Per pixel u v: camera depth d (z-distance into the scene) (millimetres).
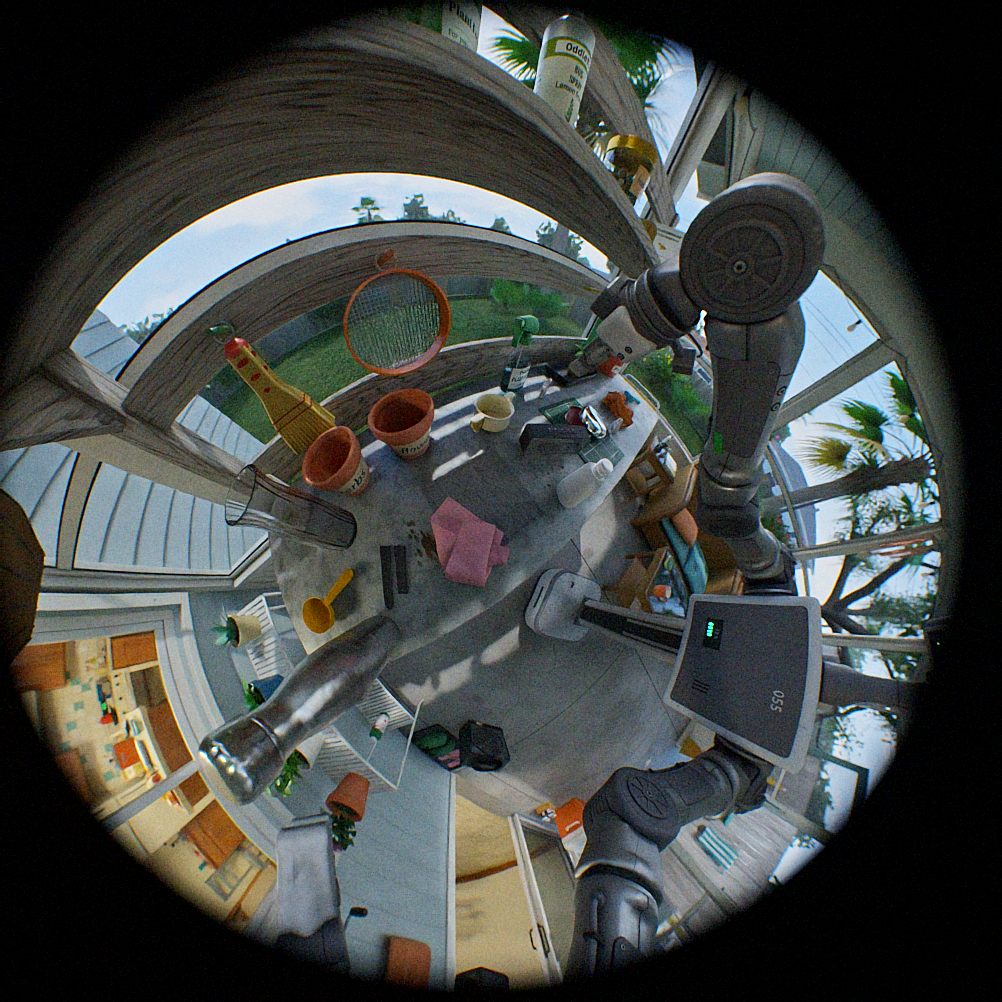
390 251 73
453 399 394
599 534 1236
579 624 759
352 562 255
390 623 213
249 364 78
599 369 564
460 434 357
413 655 851
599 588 844
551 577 895
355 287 111
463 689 776
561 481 310
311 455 221
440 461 332
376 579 251
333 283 90
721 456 72
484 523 286
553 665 860
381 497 300
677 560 884
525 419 388
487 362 400
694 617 163
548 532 301
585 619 711
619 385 553
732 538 98
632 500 1382
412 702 695
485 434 362
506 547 277
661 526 983
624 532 1257
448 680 799
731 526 85
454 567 249
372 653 131
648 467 1399
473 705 723
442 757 471
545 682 805
